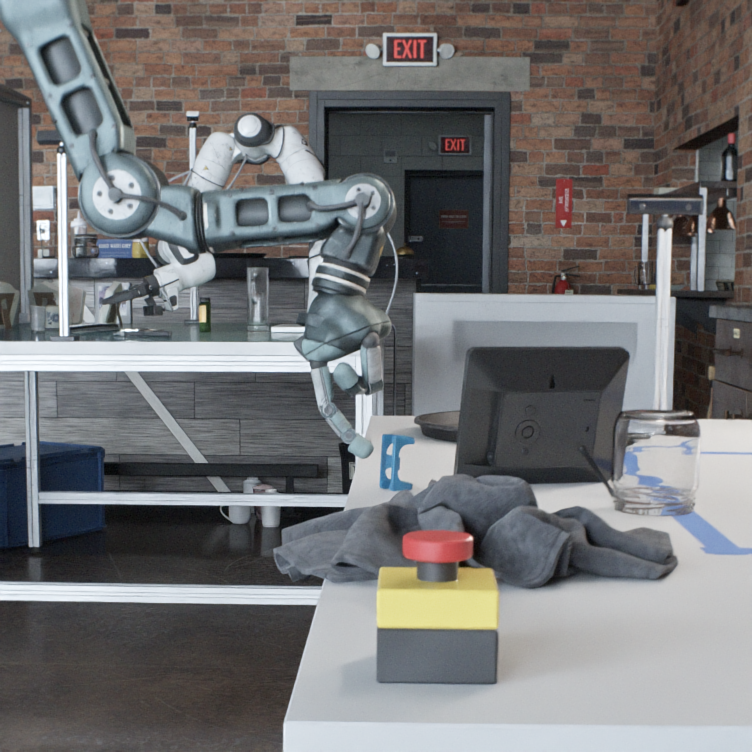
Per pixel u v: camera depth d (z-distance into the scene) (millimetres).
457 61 9006
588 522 1181
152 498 5315
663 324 2425
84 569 5043
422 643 828
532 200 9121
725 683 834
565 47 8971
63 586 3691
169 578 4902
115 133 1574
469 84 9024
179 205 1585
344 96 9063
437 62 9012
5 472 5369
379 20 8996
